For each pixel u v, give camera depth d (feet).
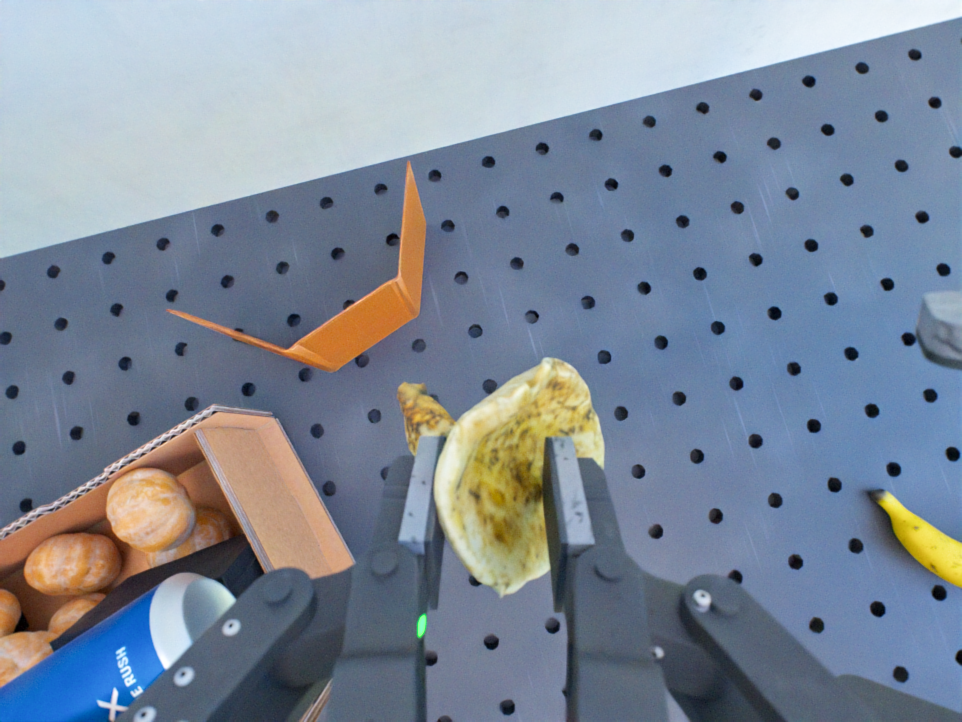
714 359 1.469
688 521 1.409
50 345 1.522
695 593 0.293
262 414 1.399
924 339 0.267
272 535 1.194
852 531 1.395
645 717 0.229
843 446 1.427
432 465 0.407
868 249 1.503
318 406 1.478
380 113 2.759
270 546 1.158
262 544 1.130
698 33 2.754
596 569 0.312
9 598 1.231
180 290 1.536
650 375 1.467
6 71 1.994
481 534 0.391
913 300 1.479
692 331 1.482
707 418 1.447
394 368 1.488
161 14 1.921
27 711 0.779
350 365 1.492
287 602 0.301
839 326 1.474
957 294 0.286
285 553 1.204
